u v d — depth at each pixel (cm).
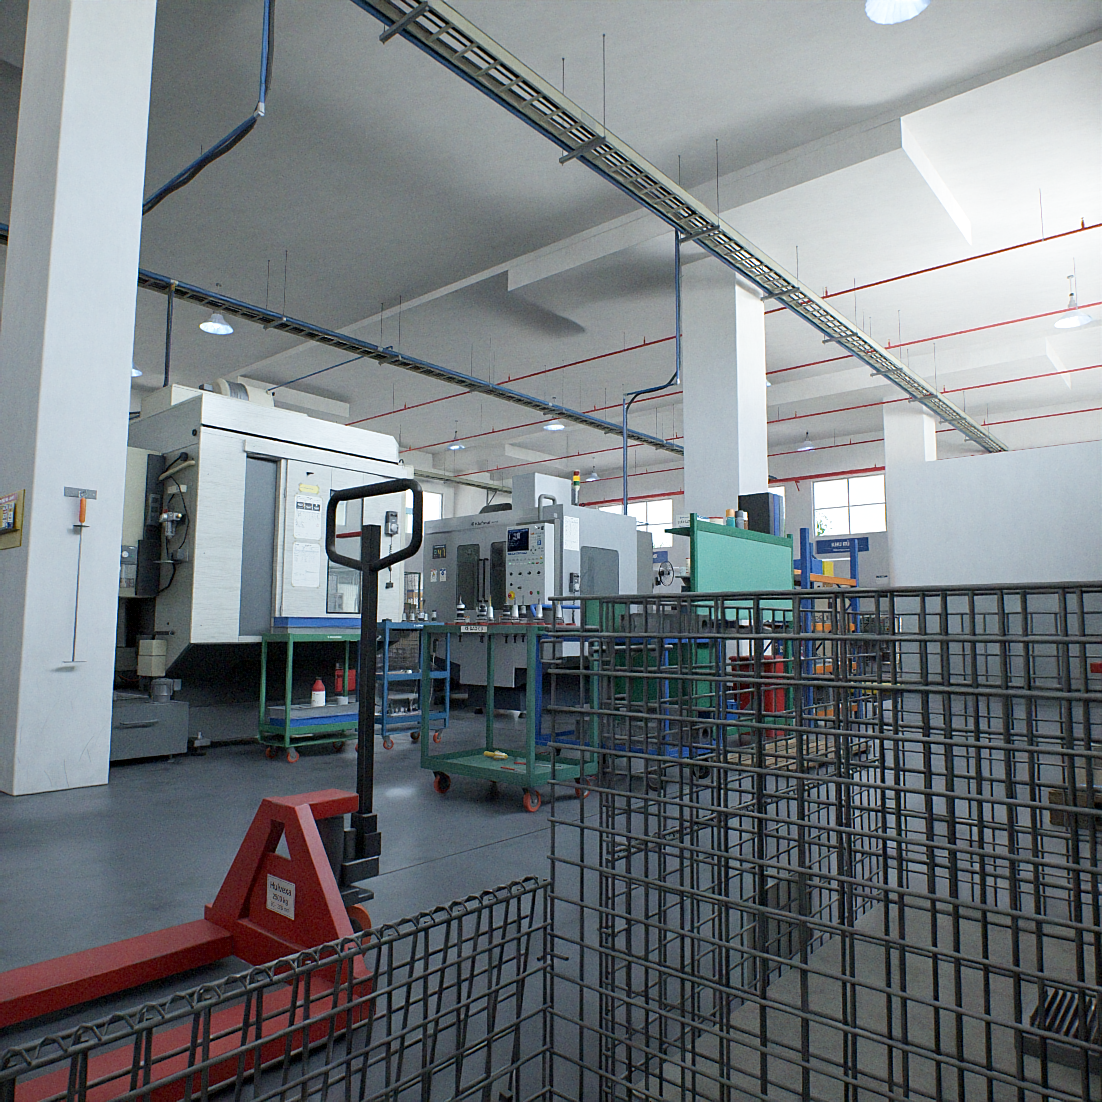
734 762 482.0
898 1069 117.0
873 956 158.1
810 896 166.8
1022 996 140.4
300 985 170.4
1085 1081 67.2
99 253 439.9
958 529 976.6
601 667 116.9
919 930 171.8
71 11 435.4
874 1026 129.9
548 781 107.1
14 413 439.0
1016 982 71.1
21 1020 163.7
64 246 426.5
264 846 193.4
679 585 2226.0
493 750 447.2
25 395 428.8
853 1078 79.4
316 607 557.2
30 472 413.1
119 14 455.0
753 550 562.3
